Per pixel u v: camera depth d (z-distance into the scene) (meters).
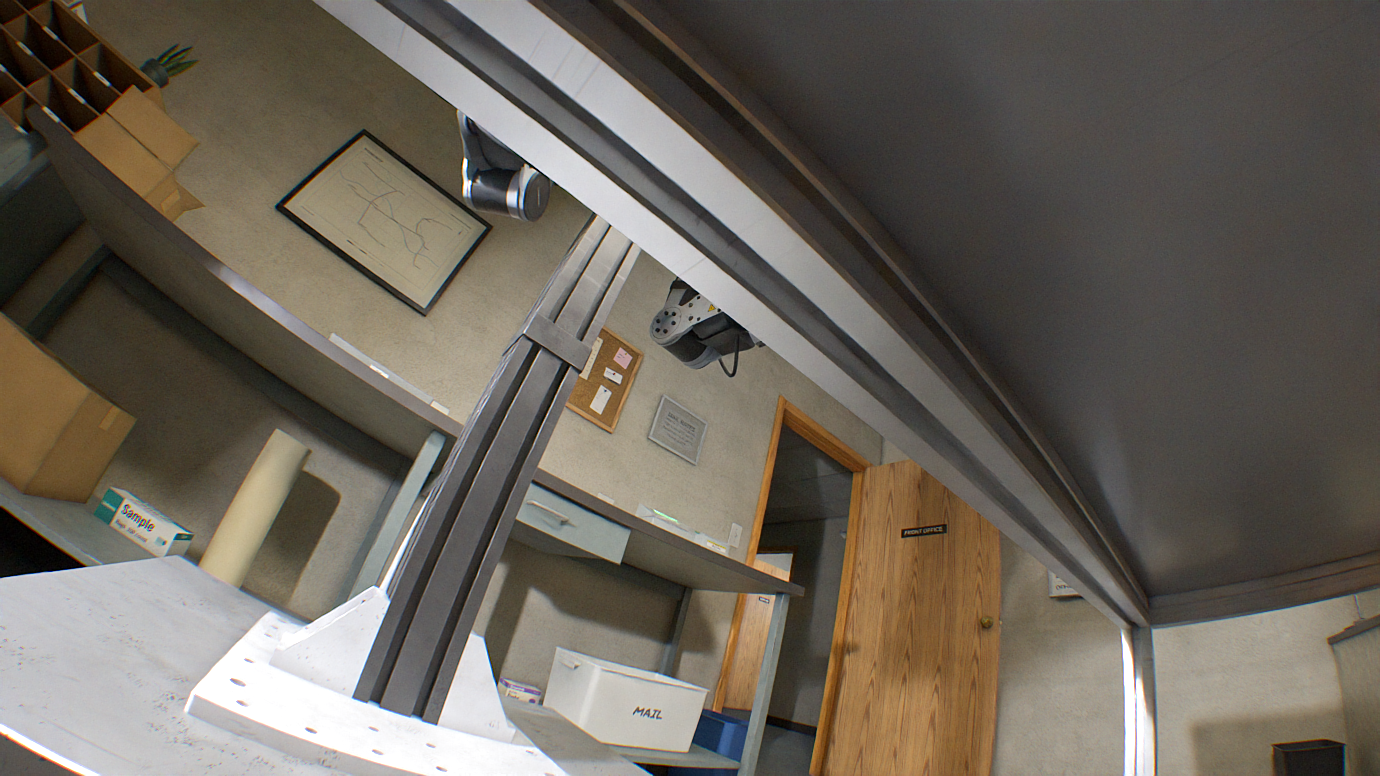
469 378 1.658
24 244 0.568
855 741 2.105
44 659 0.062
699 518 2.181
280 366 1.036
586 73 0.098
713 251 0.138
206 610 0.210
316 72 1.466
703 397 2.453
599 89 0.101
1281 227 0.110
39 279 0.647
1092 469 0.262
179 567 0.247
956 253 0.166
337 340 0.909
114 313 0.821
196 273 0.716
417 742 0.192
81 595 0.111
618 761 0.329
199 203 0.917
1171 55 0.090
